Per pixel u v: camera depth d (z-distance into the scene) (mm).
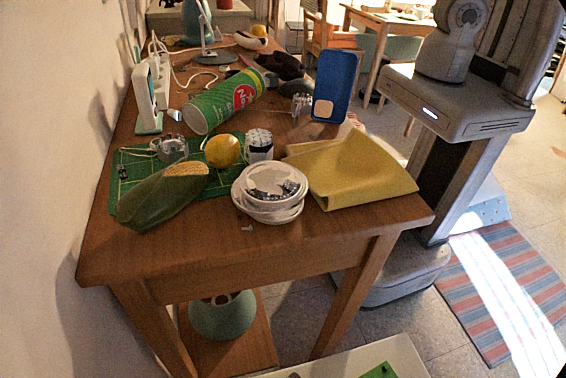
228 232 378
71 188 340
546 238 1476
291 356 987
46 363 222
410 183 453
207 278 430
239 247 361
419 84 652
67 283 294
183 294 442
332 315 700
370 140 518
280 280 491
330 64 553
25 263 225
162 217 354
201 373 780
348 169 487
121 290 377
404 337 593
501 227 1517
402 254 1053
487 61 726
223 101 536
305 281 1220
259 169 413
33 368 200
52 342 241
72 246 321
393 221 411
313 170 471
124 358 421
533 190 1813
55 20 319
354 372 537
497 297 1186
